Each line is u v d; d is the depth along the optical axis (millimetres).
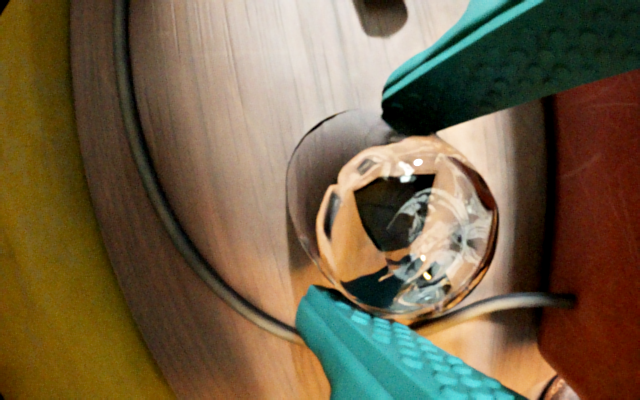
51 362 66
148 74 97
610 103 68
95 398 79
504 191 116
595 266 85
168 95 100
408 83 64
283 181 109
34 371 57
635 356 59
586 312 88
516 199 117
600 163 78
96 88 96
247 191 109
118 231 109
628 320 66
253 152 107
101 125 99
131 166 104
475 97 56
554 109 99
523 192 117
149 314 117
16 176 68
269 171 108
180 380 125
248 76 101
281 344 123
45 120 84
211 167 107
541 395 232
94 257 107
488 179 115
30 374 54
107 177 104
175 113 101
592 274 86
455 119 70
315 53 101
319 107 105
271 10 96
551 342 110
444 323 118
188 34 96
